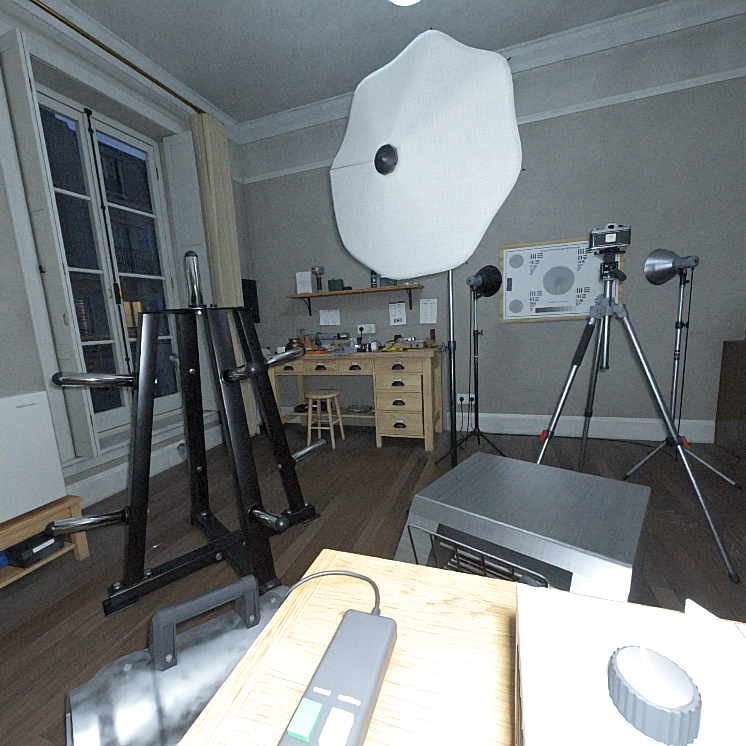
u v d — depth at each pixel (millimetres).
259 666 260
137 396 1383
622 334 2769
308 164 3342
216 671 781
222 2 2129
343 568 358
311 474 2538
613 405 2869
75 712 663
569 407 2976
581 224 2739
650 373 1454
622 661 125
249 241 3706
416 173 1129
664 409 1435
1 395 1530
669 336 2674
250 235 3691
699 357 2636
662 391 2745
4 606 1447
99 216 2537
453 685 239
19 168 1931
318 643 276
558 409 1561
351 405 3632
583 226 2737
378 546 1694
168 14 2189
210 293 3004
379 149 1149
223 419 1389
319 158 3321
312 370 3079
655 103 2482
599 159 2636
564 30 2492
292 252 3567
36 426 1558
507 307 2994
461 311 3132
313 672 253
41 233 1981
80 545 1705
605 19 2412
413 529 999
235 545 1657
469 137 1067
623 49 2491
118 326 2658
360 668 235
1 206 1871
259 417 3588
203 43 2427
